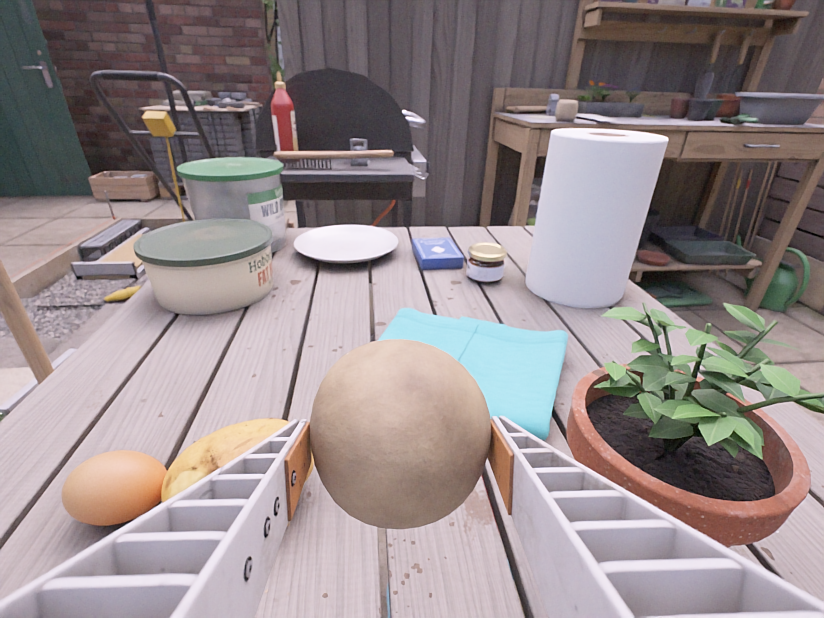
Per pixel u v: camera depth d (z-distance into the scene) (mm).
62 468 311
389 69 1911
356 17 1800
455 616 231
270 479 95
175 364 424
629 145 454
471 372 388
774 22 1922
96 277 2140
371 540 268
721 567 66
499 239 784
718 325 1990
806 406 179
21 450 324
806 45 2050
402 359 118
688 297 2179
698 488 212
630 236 511
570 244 520
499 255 588
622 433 243
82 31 3786
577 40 1887
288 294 566
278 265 651
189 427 360
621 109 1860
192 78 4044
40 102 3346
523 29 1889
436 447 108
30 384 1128
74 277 2247
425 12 1817
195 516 84
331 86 1051
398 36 1850
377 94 1070
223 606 69
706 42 1931
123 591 63
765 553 267
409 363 117
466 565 255
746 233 2522
